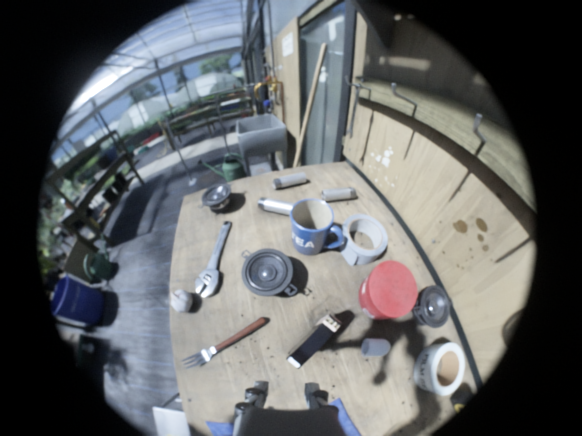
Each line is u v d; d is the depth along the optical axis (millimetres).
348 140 515
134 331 831
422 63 127
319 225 369
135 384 532
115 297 998
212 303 290
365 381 180
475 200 152
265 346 240
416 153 262
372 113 341
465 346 585
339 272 323
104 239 1277
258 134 983
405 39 117
